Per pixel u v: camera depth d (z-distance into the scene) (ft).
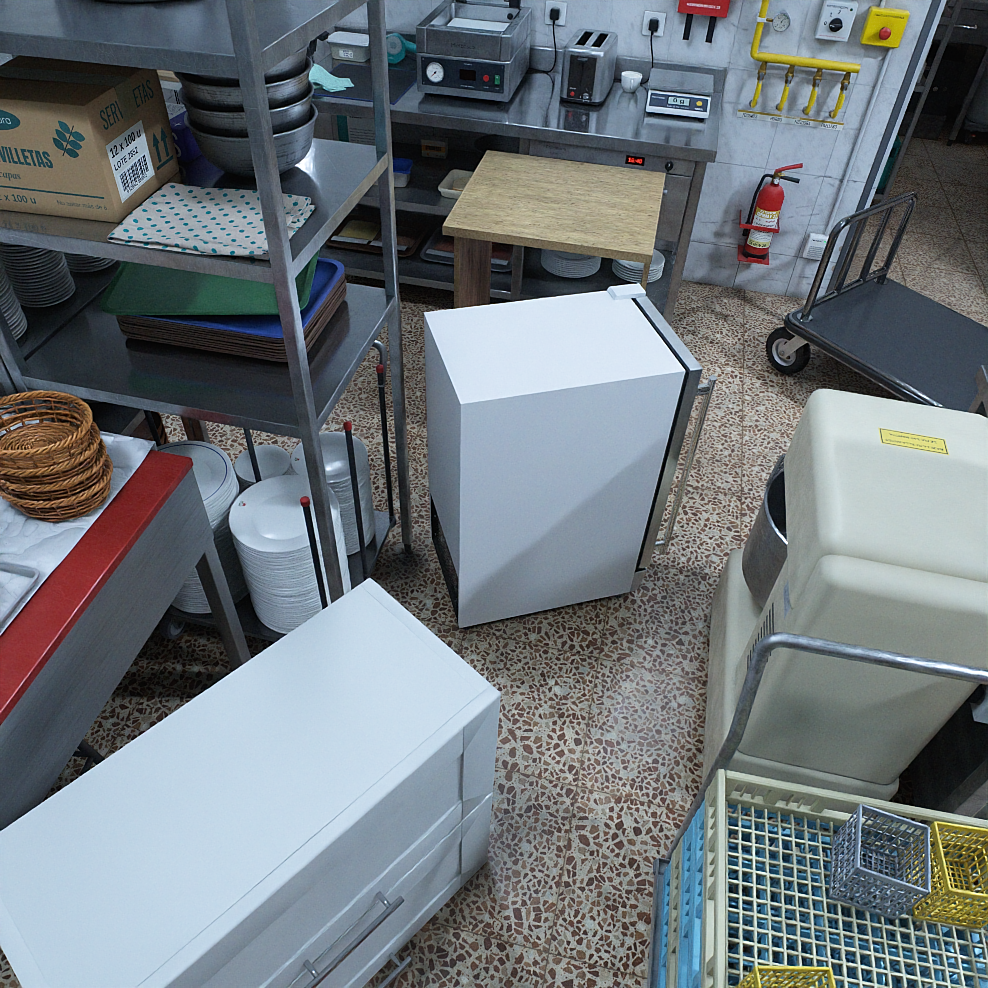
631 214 7.948
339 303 5.915
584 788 6.610
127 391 5.211
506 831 6.331
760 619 5.777
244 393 5.240
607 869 6.149
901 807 4.395
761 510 6.264
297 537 6.303
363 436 9.658
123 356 5.483
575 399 5.953
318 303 5.561
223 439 9.524
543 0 10.354
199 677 7.213
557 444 6.236
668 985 4.810
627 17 10.268
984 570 4.338
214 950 3.471
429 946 5.714
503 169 8.606
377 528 7.936
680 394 6.236
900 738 5.238
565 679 7.351
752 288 12.463
